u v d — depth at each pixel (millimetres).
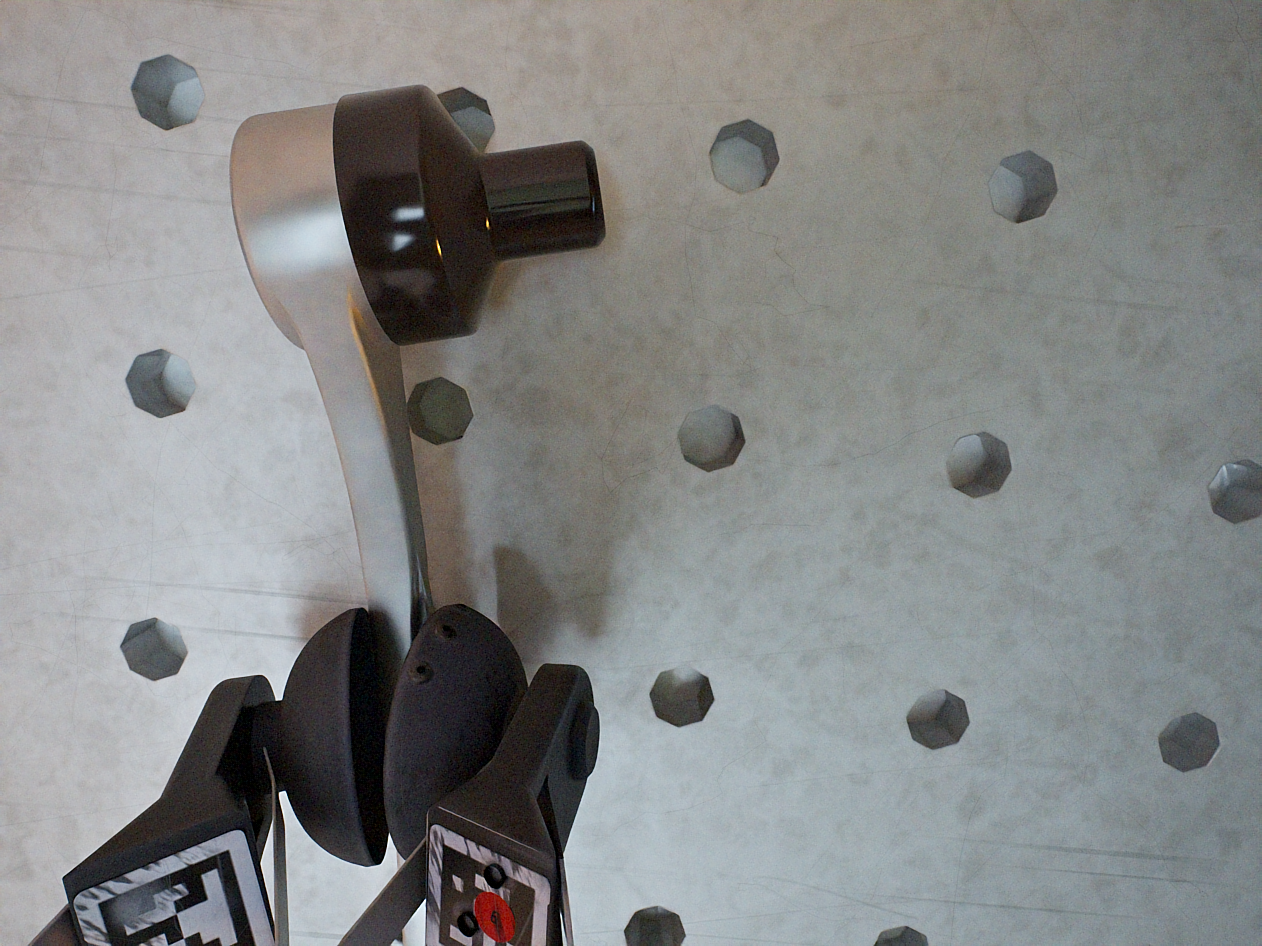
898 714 165
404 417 140
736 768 166
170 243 150
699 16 146
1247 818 169
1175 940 173
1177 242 153
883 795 167
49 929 92
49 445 154
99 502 156
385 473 131
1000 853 169
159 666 166
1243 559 162
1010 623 163
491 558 159
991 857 169
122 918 97
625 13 146
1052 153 150
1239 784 168
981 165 150
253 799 126
